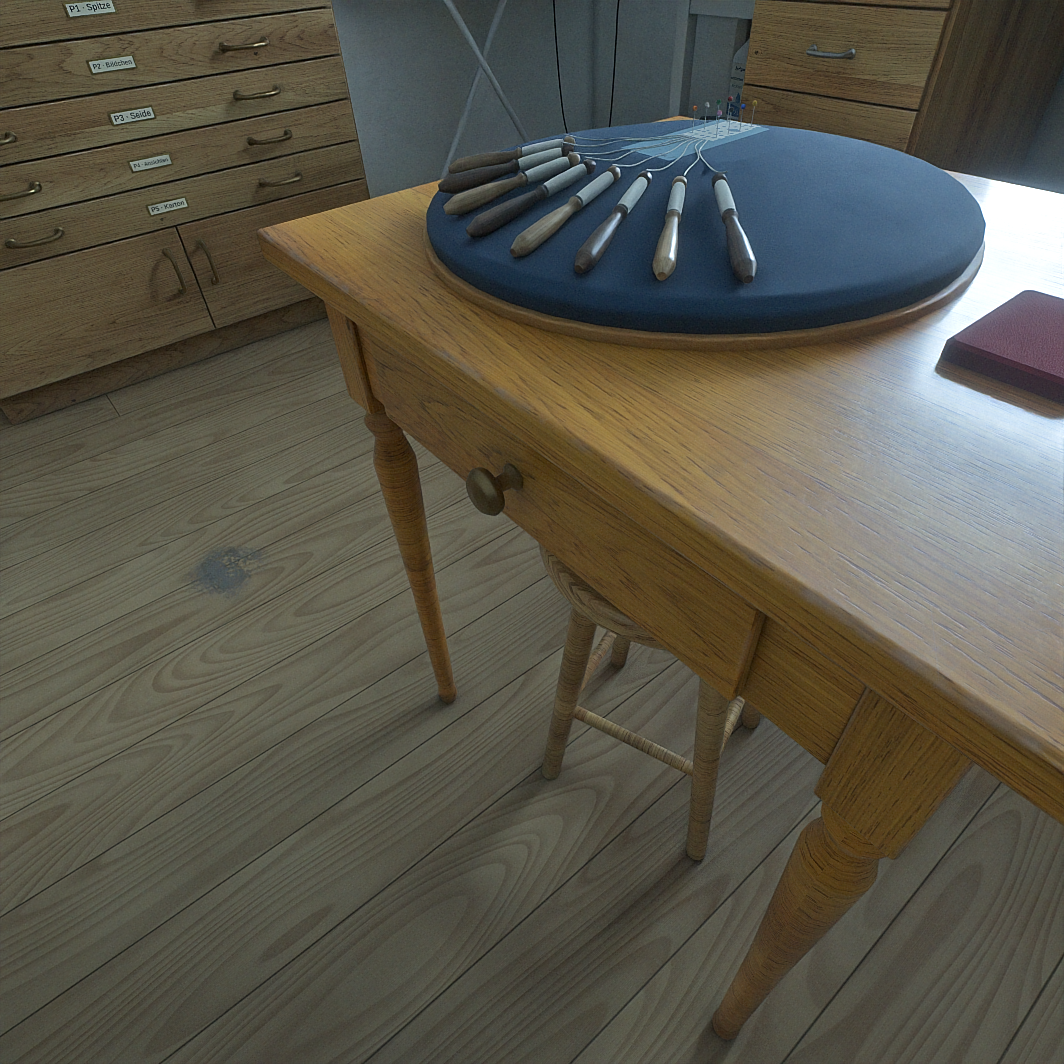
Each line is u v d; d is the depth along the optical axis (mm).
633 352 411
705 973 771
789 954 498
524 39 2660
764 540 289
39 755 1009
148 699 1074
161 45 1446
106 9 1362
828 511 300
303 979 784
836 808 356
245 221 1727
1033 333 383
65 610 1220
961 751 241
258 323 1932
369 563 1275
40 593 1254
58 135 1417
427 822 911
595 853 873
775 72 1620
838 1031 727
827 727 341
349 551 1301
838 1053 714
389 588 1226
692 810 805
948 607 258
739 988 610
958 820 884
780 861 856
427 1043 735
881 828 335
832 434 342
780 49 1588
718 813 904
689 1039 728
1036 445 328
